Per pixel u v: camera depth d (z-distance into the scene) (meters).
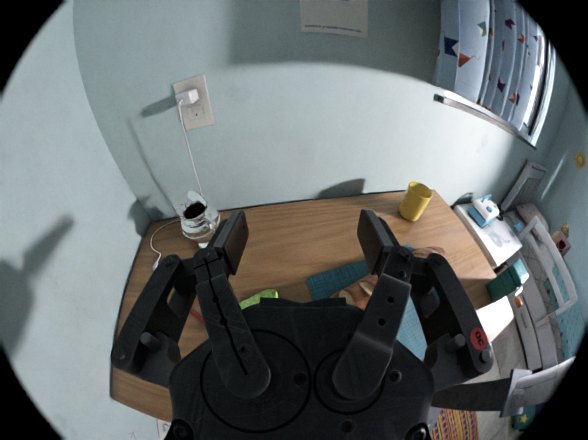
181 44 0.203
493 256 0.450
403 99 0.338
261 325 0.052
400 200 0.511
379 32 0.220
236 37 0.221
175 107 0.298
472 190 0.630
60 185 0.168
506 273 0.221
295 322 0.053
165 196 0.463
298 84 0.311
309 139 0.410
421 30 0.195
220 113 0.333
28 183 0.083
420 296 0.072
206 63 0.248
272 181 0.488
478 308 0.254
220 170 0.438
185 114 0.311
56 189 0.157
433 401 0.330
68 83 0.115
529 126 0.363
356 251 0.399
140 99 0.258
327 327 0.050
